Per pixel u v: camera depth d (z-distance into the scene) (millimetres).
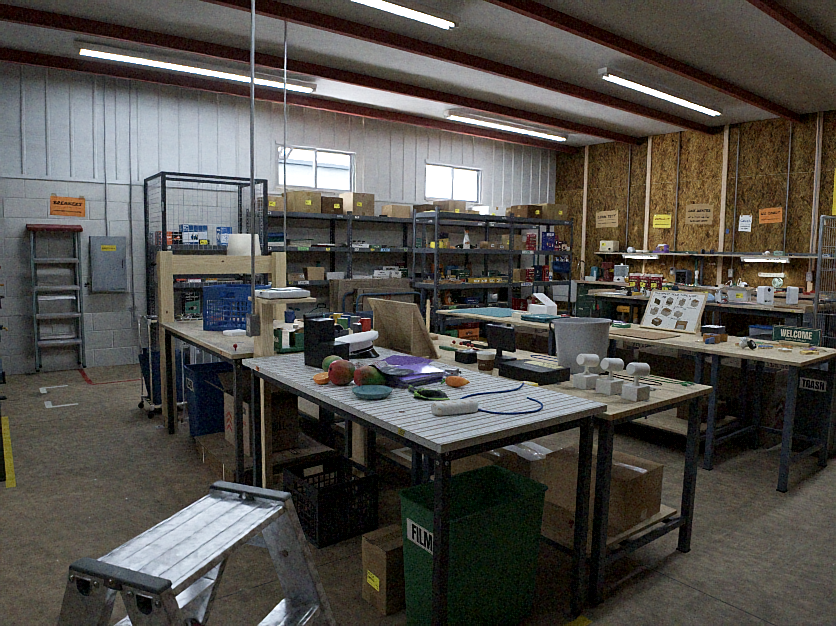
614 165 9649
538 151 10333
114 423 4367
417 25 4823
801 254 7363
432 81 6450
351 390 2193
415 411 1918
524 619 2085
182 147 6766
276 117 7417
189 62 5677
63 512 2854
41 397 5058
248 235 5017
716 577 2364
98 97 6183
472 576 1882
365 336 2842
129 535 2651
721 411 4047
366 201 7804
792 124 7429
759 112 7353
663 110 7464
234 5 4118
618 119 8057
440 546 1668
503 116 8067
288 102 7015
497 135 9094
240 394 2983
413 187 8792
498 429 1734
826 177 7148
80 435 4059
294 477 2717
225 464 3251
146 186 6510
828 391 3586
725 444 4087
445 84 6559
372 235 8432
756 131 7803
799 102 6780
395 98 7204
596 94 6694
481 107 7257
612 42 4888
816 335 3619
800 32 4321
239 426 2995
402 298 6515
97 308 6376
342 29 4706
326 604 1307
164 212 5875
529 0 4264
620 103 6980
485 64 5649
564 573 2409
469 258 9582
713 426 3557
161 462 3593
